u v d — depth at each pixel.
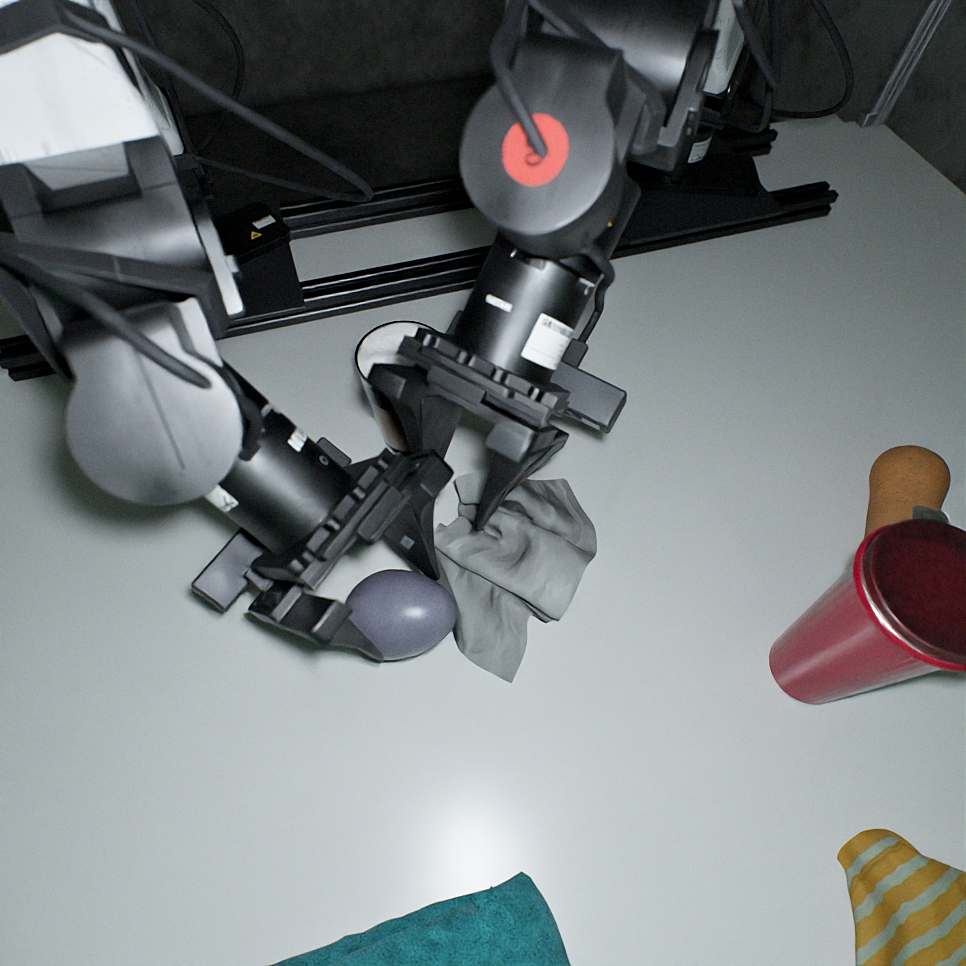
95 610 0.498
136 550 0.526
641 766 0.450
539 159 0.230
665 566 0.532
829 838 0.430
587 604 0.513
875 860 0.417
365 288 0.654
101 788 0.433
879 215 0.792
